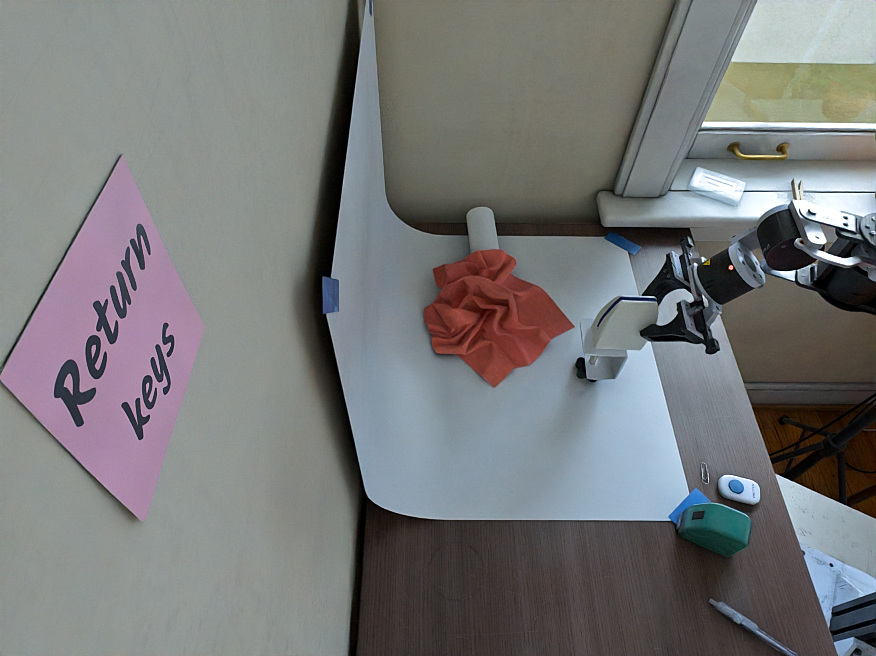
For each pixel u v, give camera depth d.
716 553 0.744
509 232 1.060
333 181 0.553
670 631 0.692
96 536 0.157
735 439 0.834
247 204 0.288
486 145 0.987
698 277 0.705
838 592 0.950
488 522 0.763
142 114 0.181
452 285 0.926
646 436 0.833
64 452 0.143
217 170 0.246
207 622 0.238
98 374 0.156
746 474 0.804
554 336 0.928
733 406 0.864
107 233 0.160
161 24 0.194
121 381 0.168
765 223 0.659
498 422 0.843
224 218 0.255
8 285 0.123
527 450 0.819
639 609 0.706
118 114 0.167
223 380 0.255
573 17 0.815
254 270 0.300
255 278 0.302
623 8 0.805
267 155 0.323
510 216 1.118
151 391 0.185
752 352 1.499
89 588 0.154
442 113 0.937
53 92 0.138
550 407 0.858
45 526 0.136
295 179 0.393
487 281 0.919
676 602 0.711
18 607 0.127
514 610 0.703
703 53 0.832
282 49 0.355
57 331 0.139
